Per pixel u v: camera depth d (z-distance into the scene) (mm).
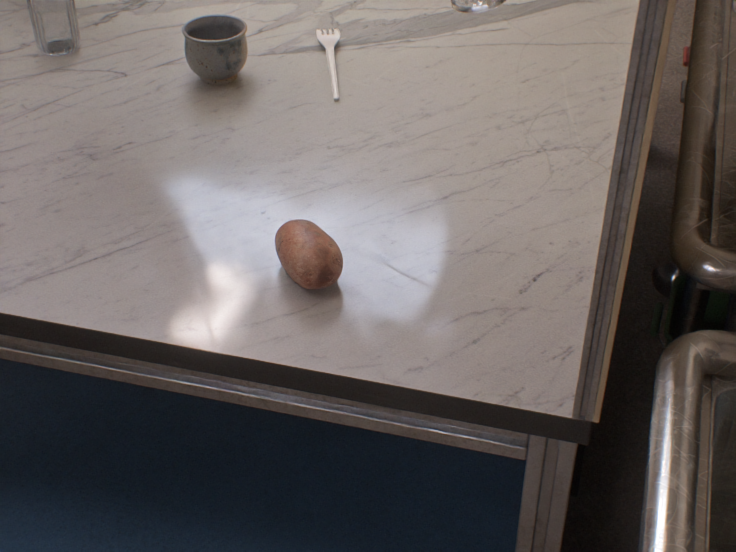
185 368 1186
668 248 2550
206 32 1611
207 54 1547
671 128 2956
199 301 1222
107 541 1617
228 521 1644
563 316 1202
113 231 1323
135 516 1652
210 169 1427
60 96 1571
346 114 1533
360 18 1762
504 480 1705
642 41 836
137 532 1629
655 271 2377
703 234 1059
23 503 1672
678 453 841
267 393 1202
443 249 1295
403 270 1264
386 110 1541
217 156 1450
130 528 1635
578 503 1972
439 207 1360
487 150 1461
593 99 1563
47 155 1452
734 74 1368
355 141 1479
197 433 1782
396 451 1751
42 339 1217
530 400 1103
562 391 1113
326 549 1605
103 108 1546
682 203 1103
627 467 2038
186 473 1717
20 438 1774
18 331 1219
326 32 1689
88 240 1309
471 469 1722
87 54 1669
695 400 891
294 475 1713
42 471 1721
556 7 1790
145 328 1187
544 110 1540
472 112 1536
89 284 1245
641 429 2111
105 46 1689
